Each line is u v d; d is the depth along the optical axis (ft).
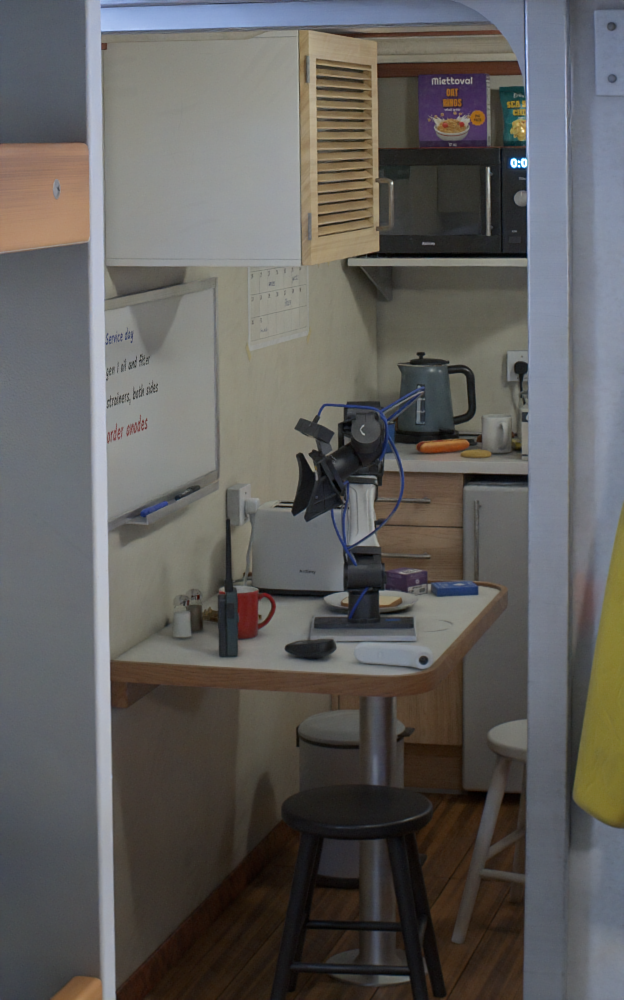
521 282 20.955
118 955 14.380
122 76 14.281
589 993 8.708
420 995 13.735
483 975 15.044
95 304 2.721
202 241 14.129
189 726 15.847
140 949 14.792
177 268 15.695
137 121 14.253
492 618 15.663
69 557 2.724
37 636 2.738
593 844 8.704
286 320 18.337
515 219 19.599
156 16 9.235
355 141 15.663
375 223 15.559
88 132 2.714
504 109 20.200
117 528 14.475
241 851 17.040
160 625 15.266
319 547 16.240
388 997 14.688
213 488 15.744
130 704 14.300
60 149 2.614
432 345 21.216
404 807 14.195
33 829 2.742
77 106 2.716
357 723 17.180
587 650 8.711
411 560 19.411
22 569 2.743
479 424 21.084
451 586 16.244
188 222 14.156
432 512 19.353
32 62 2.734
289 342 18.433
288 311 18.397
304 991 14.840
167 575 15.419
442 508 19.326
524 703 18.981
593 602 8.704
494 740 15.768
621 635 8.287
